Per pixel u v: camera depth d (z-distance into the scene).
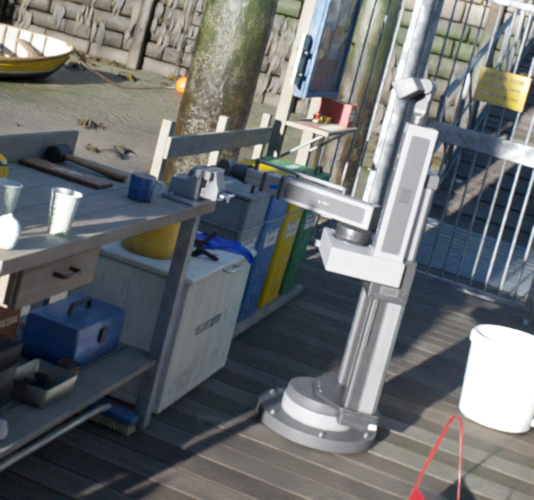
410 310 6.384
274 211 5.110
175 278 3.683
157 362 3.716
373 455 4.045
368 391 4.007
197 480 3.467
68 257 2.783
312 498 3.548
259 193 4.810
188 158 6.203
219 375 4.472
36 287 2.656
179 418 3.926
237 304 4.522
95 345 3.510
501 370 4.641
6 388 2.945
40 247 2.563
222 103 6.147
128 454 3.526
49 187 3.239
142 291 3.906
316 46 6.211
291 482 3.629
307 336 5.335
